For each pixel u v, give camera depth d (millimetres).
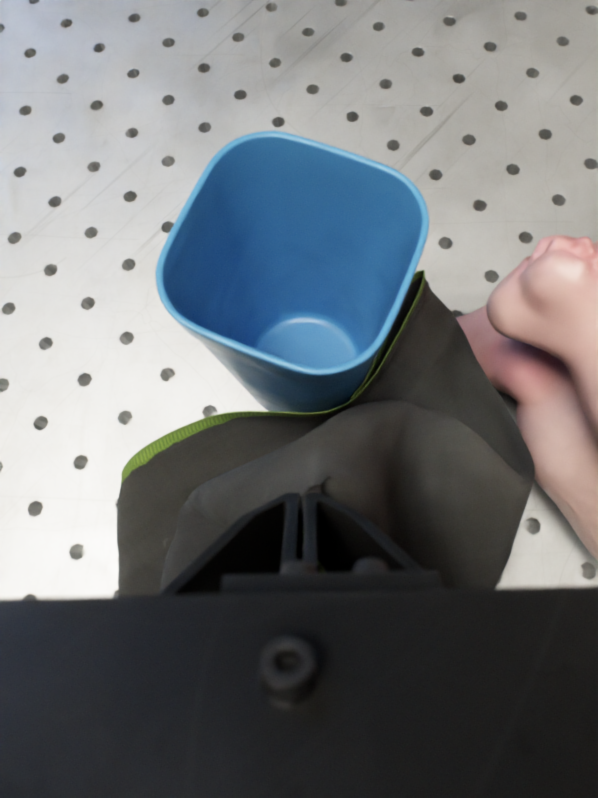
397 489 195
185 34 304
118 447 245
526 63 291
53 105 294
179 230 159
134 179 281
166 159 286
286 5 306
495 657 51
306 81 293
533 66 290
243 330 231
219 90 293
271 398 204
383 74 292
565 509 199
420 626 54
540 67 290
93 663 51
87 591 230
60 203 286
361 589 62
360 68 294
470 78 289
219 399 249
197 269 176
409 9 303
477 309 238
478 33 297
